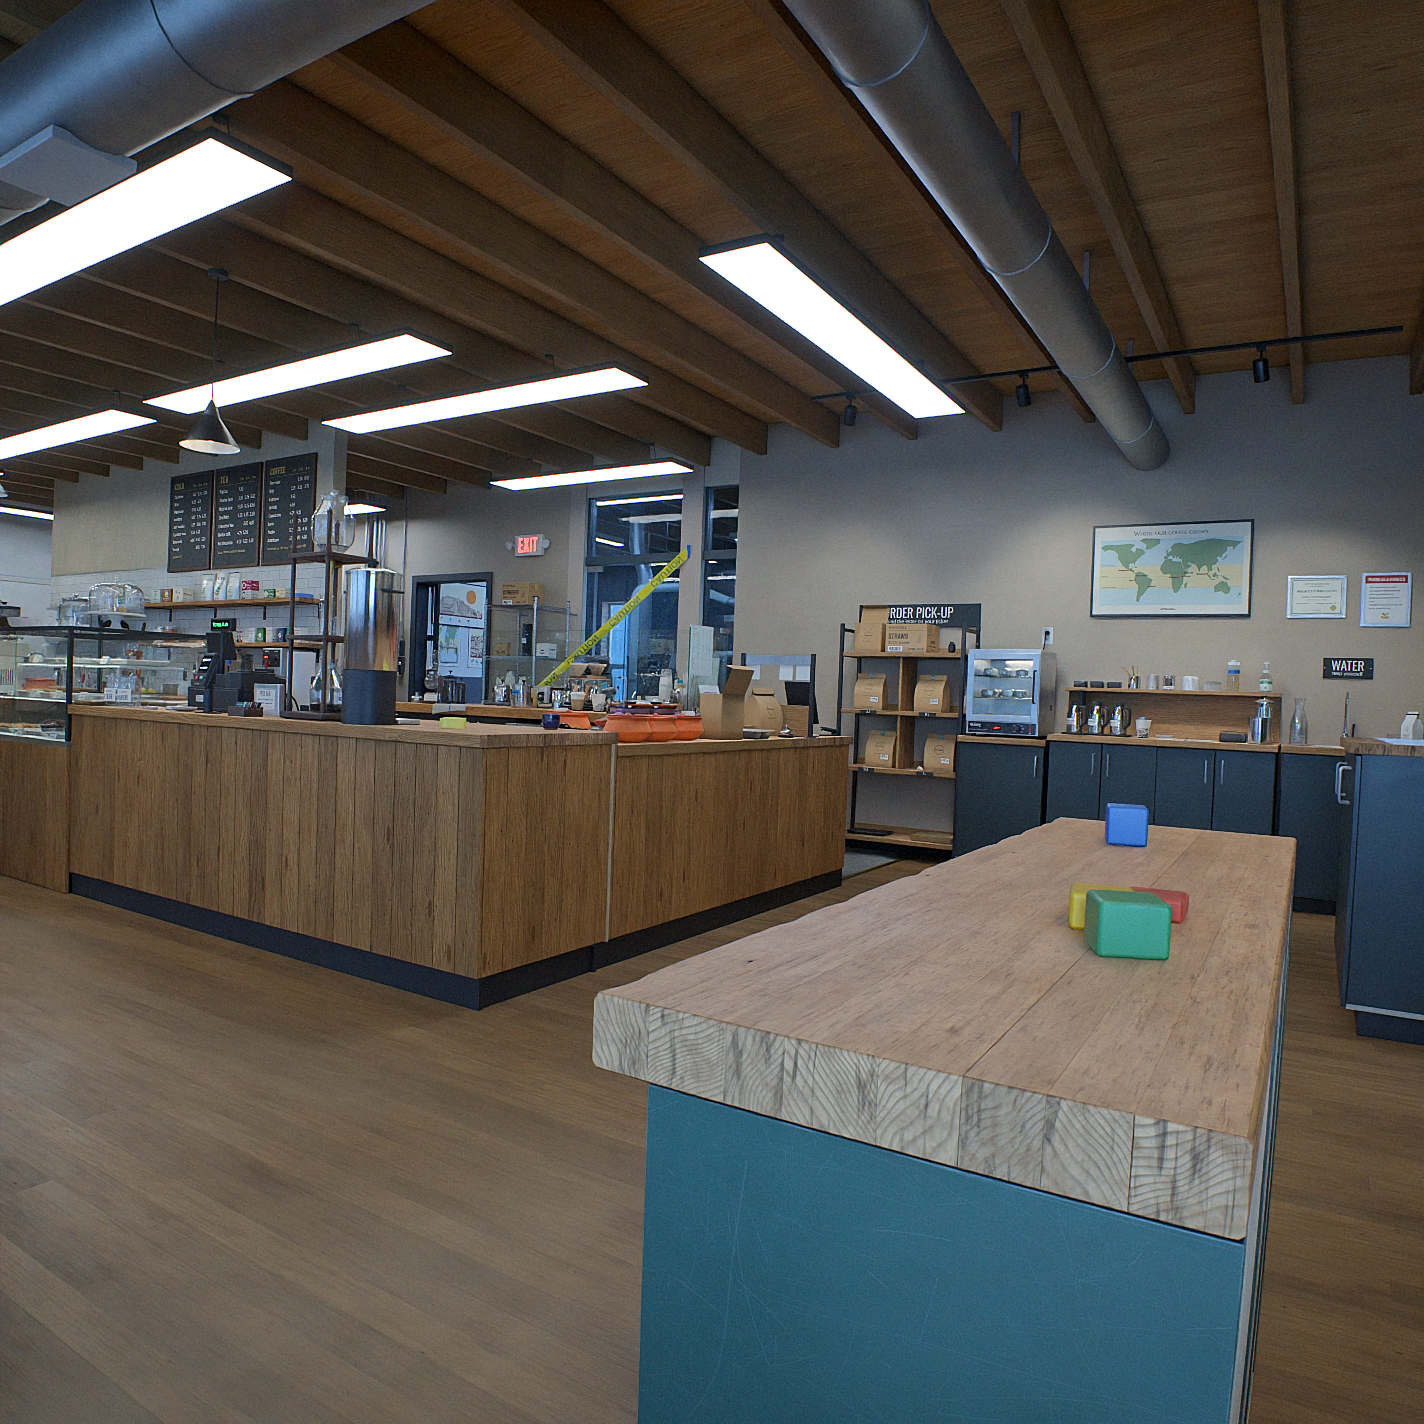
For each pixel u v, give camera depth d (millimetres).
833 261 4419
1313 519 5800
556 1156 2277
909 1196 474
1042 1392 439
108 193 3365
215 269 4479
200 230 4403
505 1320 1658
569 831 3661
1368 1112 2643
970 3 2915
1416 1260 1895
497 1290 1743
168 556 8712
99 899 4593
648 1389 554
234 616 8218
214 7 2158
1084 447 6495
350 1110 2470
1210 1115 420
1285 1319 1706
